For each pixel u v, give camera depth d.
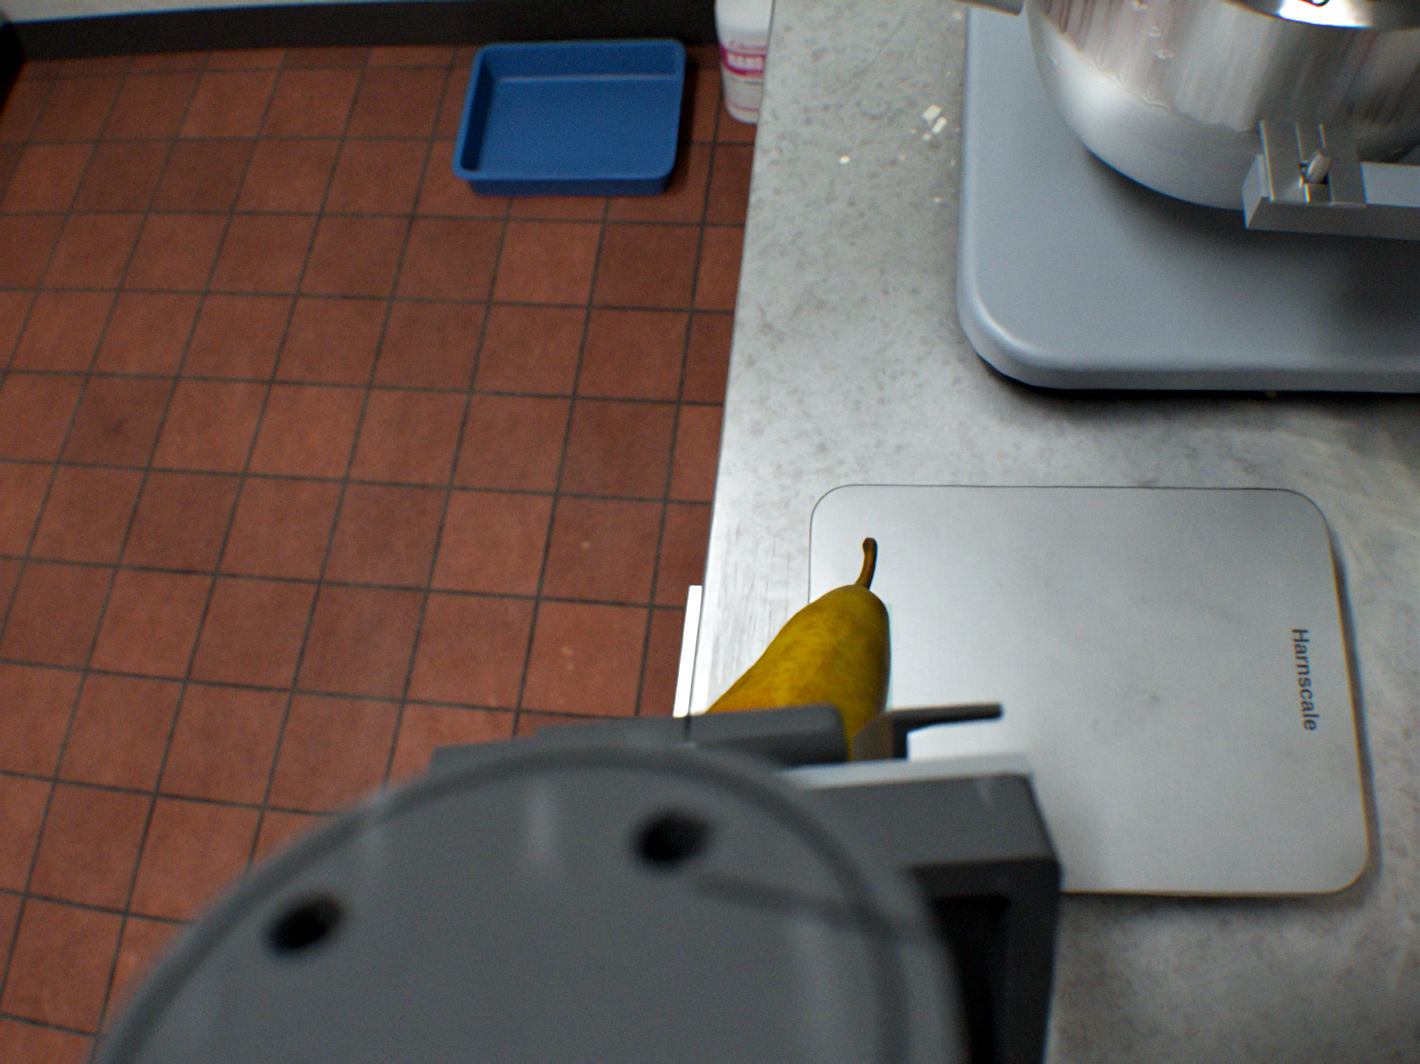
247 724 1.524
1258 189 0.435
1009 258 0.578
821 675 0.315
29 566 1.654
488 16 1.894
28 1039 1.387
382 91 1.942
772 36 0.706
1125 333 0.555
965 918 0.195
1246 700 0.491
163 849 1.469
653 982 0.076
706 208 1.775
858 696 0.317
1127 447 0.575
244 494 1.662
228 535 1.639
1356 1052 0.457
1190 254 0.568
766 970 0.075
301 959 0.085
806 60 0.695
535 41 1.934
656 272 1.738
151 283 1.834
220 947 0.087
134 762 1.519
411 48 1.975
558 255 1.770
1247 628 0.503
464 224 1.812
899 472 0.582
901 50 0.690
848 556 0.536
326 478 1.658
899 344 0.611
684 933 0.079
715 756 0.094
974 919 0.195
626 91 1.879
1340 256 0.559
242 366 1.751
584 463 1.624
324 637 1.561
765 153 0.671
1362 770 0.502
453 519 1.611
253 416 1.713
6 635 1.614
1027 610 0.517
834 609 0.337
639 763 0.096
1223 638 0.502
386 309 1.764
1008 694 0.503
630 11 1.852
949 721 0.200
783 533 0.576
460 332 1.733
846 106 0.678
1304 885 0.459
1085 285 0.567
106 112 2.002
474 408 1.678
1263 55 0.414
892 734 0.201
